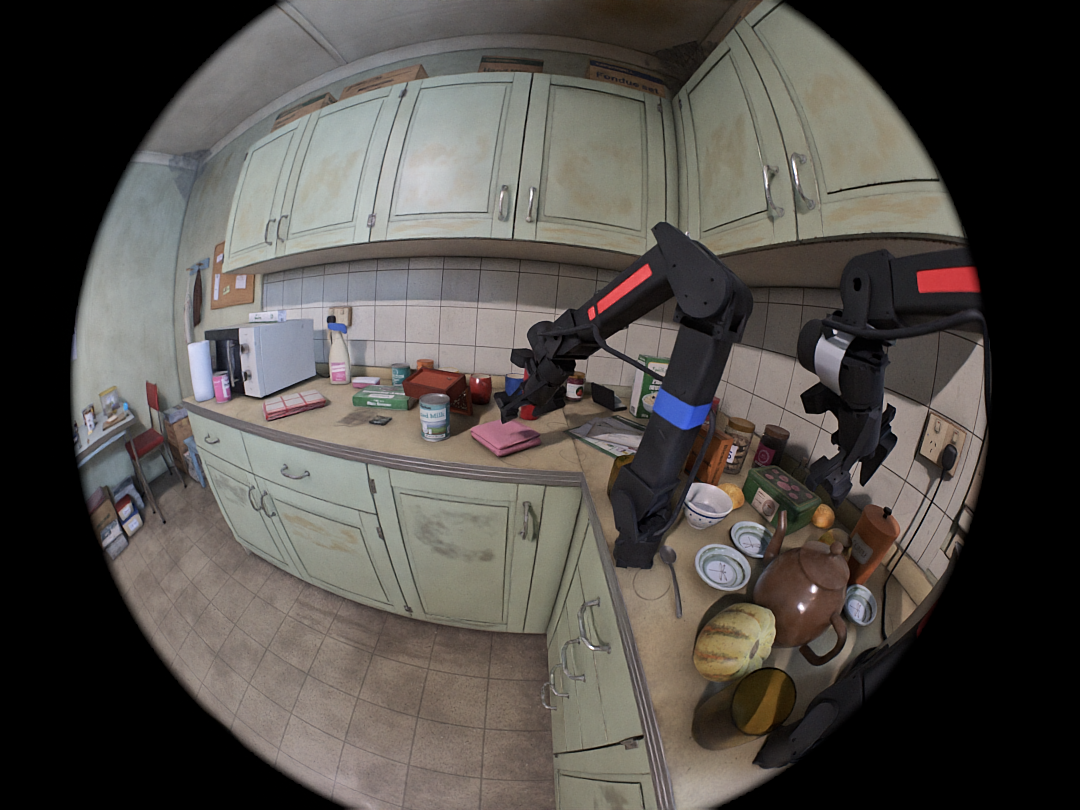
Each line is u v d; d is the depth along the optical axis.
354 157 0.617
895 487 0.186
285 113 0.506
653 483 0.300
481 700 0.554
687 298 0.234
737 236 0.452
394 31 0.447
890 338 0.082
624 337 1.113
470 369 1.142
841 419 0.166
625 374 1.155
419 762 0.229
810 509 0.323
